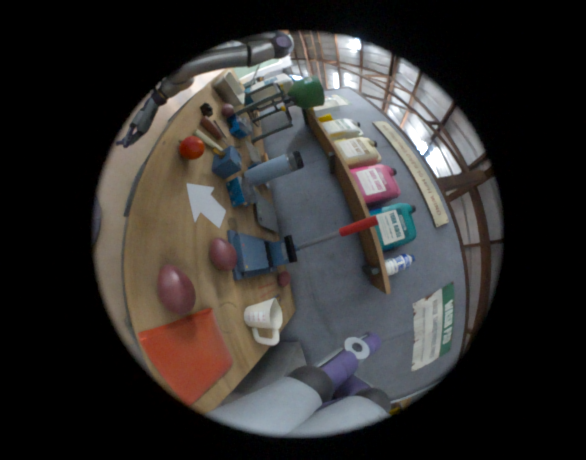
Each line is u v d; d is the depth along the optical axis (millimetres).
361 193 519
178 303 110
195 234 222
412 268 530
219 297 234
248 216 465
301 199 756
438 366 283
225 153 294
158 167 141
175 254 166
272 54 132
